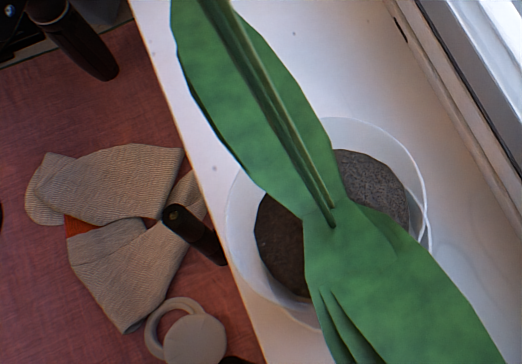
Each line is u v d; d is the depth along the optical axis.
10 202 0.757
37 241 0.738
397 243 0.397
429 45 0.522
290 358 0.480
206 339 0.669
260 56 0.445
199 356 0.664
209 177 0.538
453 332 0.370
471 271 0.506
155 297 0.699
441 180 0.536
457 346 0.368
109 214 0.734
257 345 0.692
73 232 0.738
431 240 0.494
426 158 0.544
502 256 0.511
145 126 0.797
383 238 0.398
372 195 0.438
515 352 0.481
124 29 0.853
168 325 0.701
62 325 0.701
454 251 0.512
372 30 0.595
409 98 0.567
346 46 0.589
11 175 0.771
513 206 0.496
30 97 0.813
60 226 0.745
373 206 0.434
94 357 0.687
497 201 0.529
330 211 0.412
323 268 0.392
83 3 0.804
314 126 0.429
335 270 0.392
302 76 0.576
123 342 0.693
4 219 0.749
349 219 0.407
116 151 0.776
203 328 0.671
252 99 0.435
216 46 0.453
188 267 0.726
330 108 0.563
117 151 0.776
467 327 0.370
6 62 0.835
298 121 0.430
